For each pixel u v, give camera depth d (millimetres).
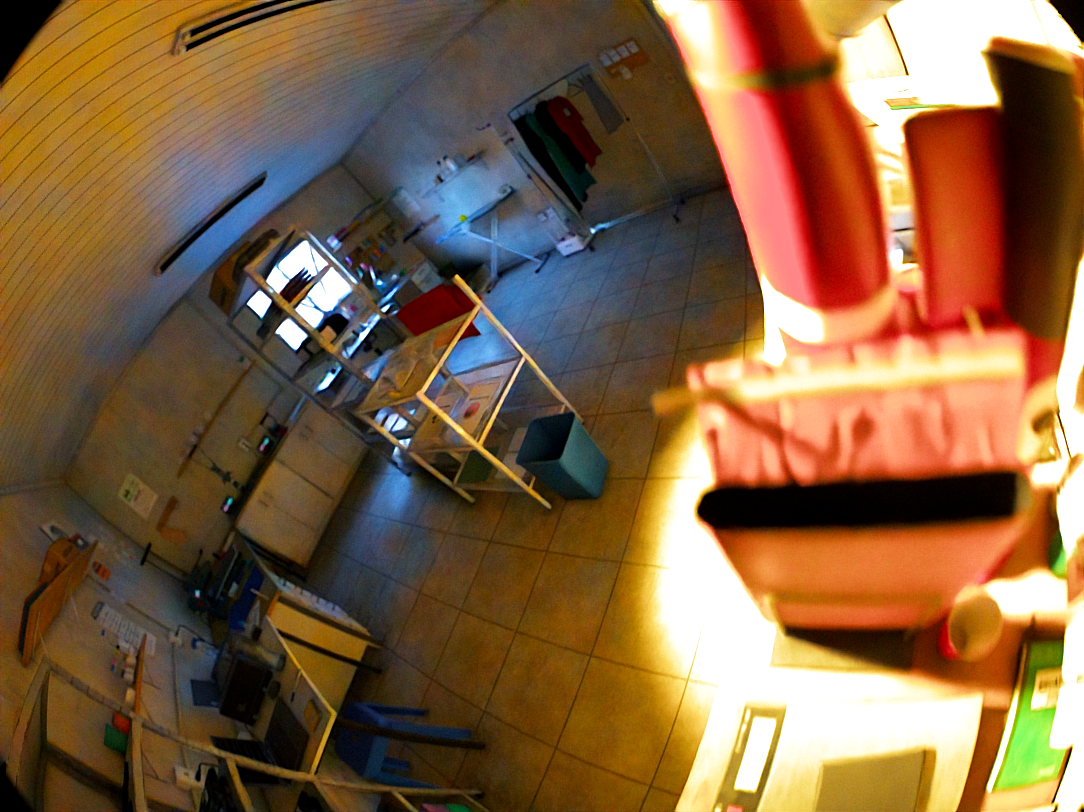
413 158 3881
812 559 255
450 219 4543
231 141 1446
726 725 432
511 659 1563
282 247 1810
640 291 2790
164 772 486
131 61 311
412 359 1677
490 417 1748
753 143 151
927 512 223
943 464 183
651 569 1492
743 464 276
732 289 2224
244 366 3234
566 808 1001
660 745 1027
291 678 1097
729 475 287
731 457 280
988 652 248
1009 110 63
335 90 2002
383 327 4677
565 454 1667
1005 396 140
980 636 247
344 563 2857
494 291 4660
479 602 1870
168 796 399
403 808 830
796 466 252
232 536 2888
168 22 309
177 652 1339
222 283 1698
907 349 179
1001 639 242
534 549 1896
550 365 2848
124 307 1615
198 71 680
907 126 120
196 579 2034
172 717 806
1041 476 294
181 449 2768
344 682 1808
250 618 1635
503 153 3593
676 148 3012
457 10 1932
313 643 1725
